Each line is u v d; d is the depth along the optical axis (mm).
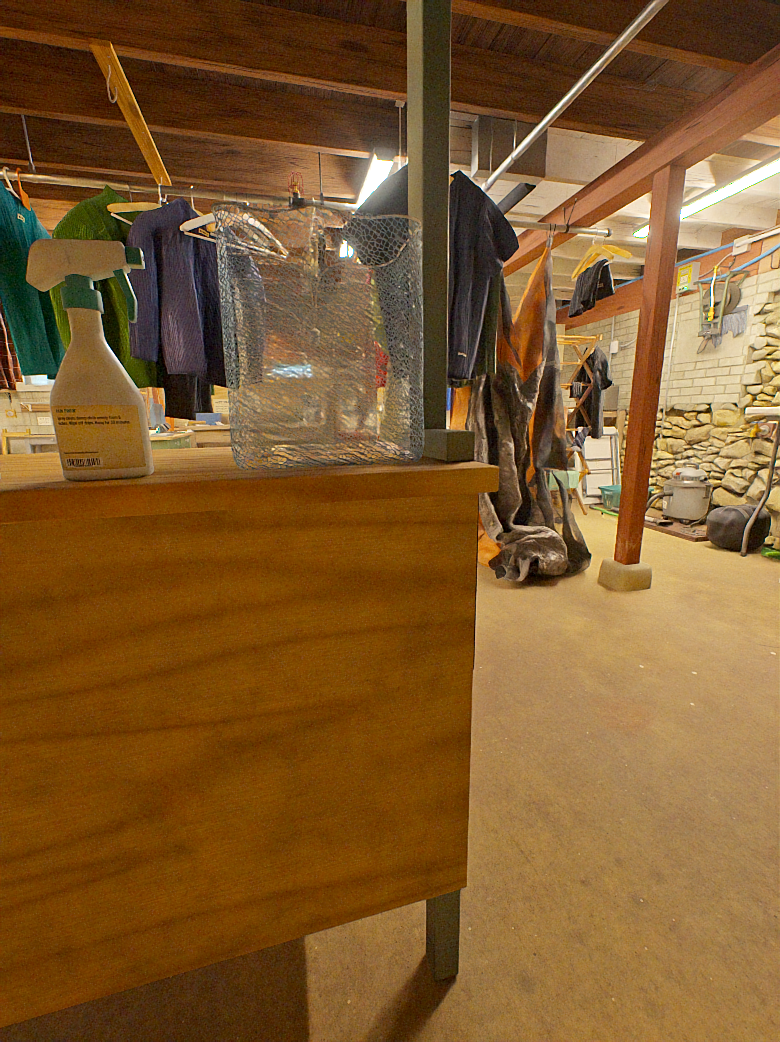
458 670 585
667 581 2390
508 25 1580
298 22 1516
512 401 2543
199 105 1819
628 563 2300
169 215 1936
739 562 2663
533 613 2040
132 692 482
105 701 477
